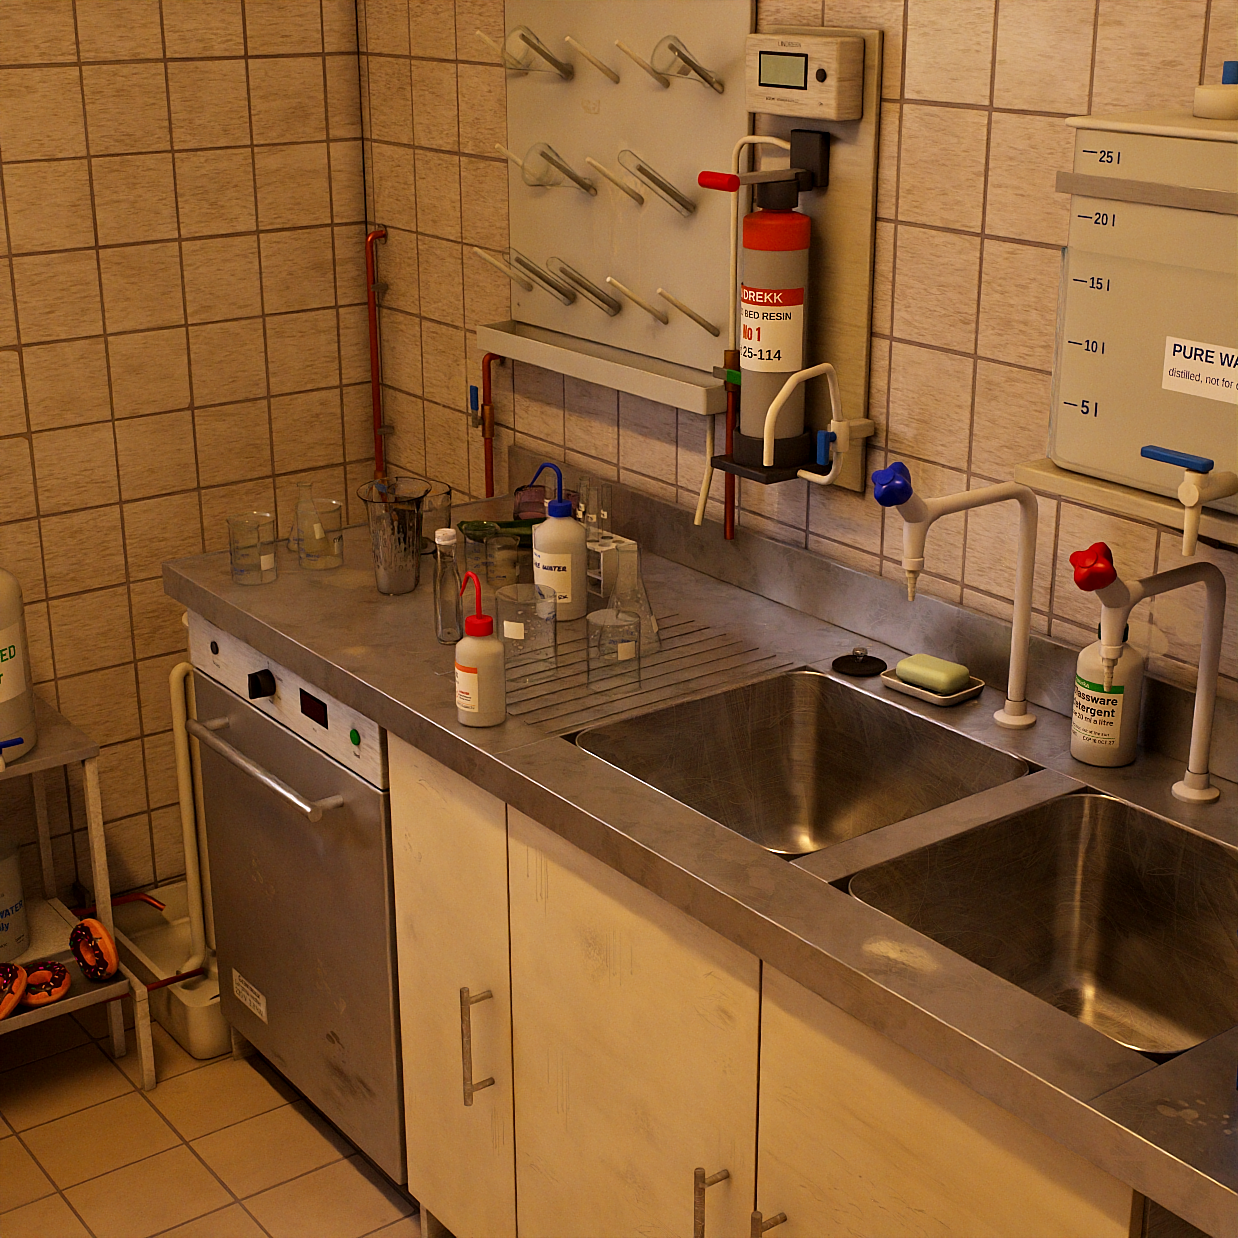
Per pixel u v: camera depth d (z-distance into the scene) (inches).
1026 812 83.79
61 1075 128.04
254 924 119.44
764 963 77.21
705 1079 82.36
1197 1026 83.16
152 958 139.85
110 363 131.33
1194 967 82.86
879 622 103.26
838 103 95.56
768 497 109.53
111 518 134.37
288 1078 120.07
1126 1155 61.25
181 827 144.33
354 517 146.21
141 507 135.50
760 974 77.71
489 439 130.12
